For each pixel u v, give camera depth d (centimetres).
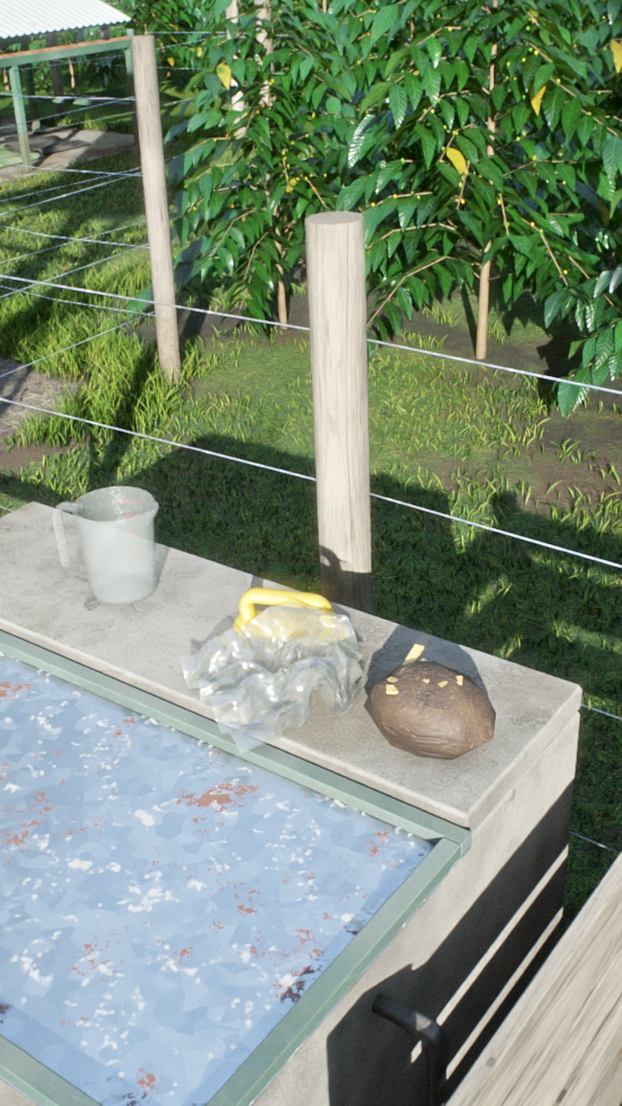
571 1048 135.3
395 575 357.6
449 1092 155.4
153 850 137.3
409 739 143.6
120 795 146.1
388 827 139.3
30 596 182.7
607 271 441.8
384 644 167.4
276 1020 115.9
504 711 152.7
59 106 1114.6
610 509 389.3
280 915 127.8
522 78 453.5
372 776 142.9
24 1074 109.4
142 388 491.6
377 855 135.3
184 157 521.3
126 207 810.3
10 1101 115.1
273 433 456.6
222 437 450.8
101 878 133.7
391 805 140.0
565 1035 132.6
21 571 189.8
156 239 476.9
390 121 488.6
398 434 451.3
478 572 357.4
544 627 329.4
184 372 511.4
